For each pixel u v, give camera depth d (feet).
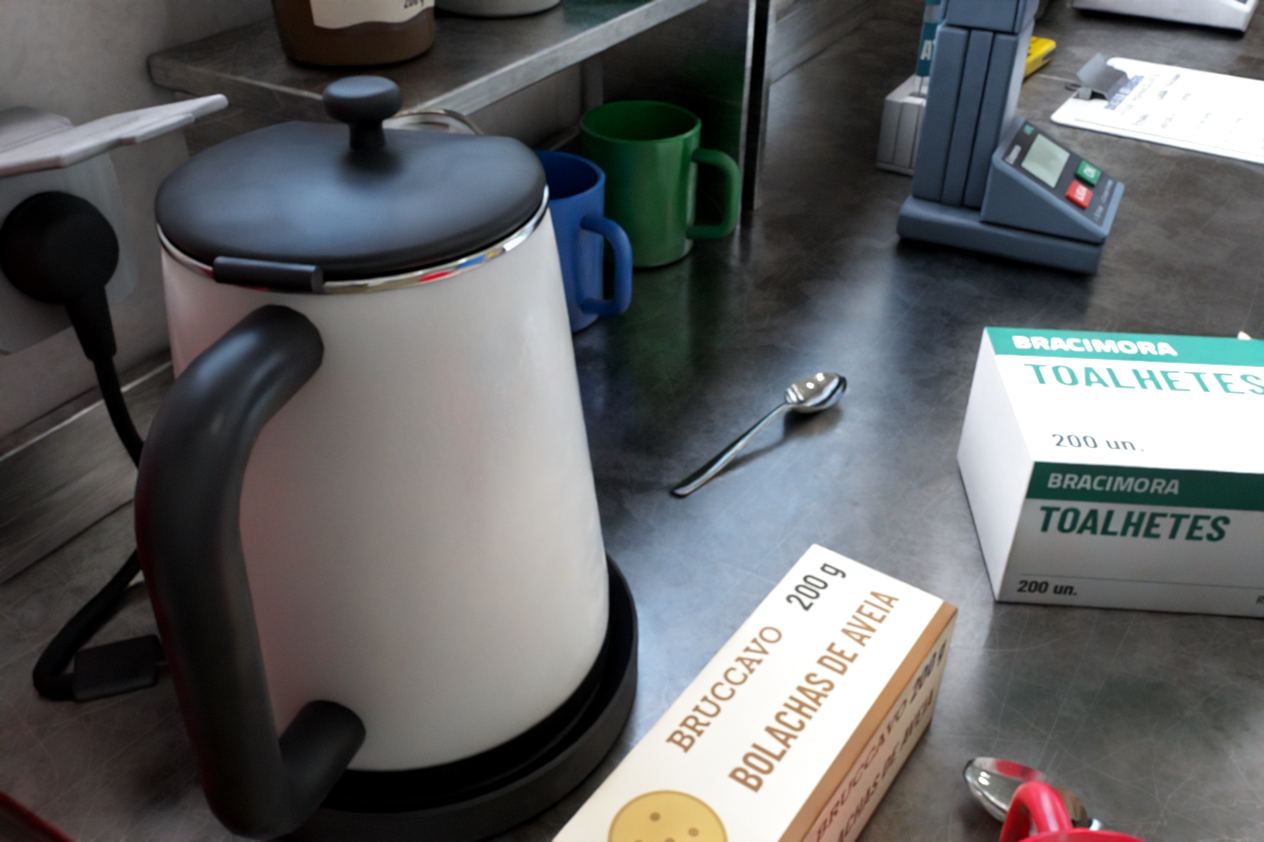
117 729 1.443
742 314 2.358
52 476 1.682
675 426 2.016
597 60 2.761
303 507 1.096
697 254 2.591
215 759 0.970
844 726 1.187
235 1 1.777
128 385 1.757
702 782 1.127
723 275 2.505
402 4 1.580
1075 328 2.319
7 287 1.391
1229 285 2.482
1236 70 3.769
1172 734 1.449
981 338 2.283
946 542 1.758
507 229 1.052
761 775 1.135
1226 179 2.985
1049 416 1.584
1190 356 1.723
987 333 1.779
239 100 1.596
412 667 1.194
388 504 1.096
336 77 1.575
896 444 1.975
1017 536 1.575
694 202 2.523
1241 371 1.688
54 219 1.357
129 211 1.722
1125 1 4.225
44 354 1.668
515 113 2.527
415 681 1.204
